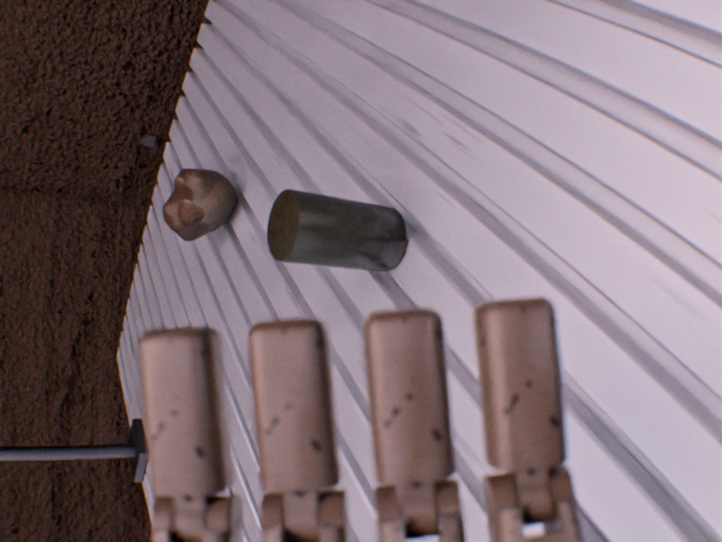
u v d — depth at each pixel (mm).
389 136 307
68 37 952
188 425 91
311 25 389
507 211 226
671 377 171
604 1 202
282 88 416
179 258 595
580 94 213
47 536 946
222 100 529
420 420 90
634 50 181
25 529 926
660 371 172
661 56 172
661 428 163
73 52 972
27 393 995
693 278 163
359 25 333
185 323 558
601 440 182
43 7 898
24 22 895
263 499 93
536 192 214
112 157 1132
